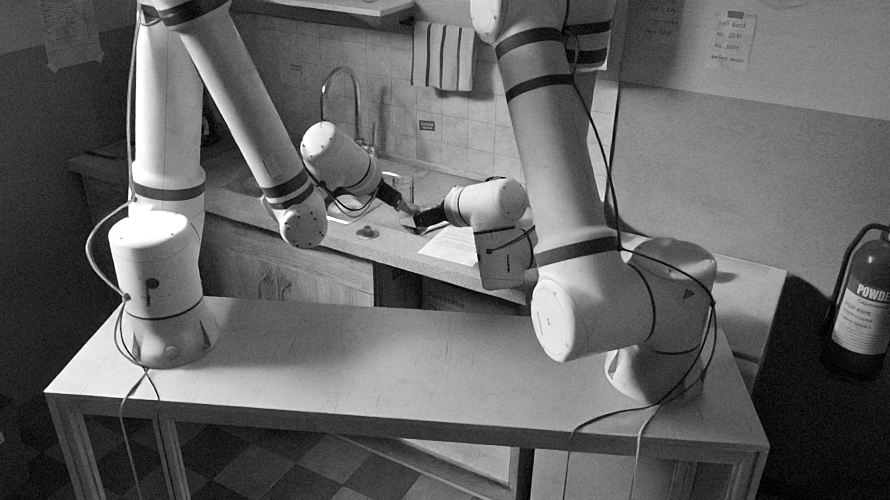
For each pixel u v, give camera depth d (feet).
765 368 7.662
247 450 8.724
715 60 6.660
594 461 6.797
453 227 7.294
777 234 7.036
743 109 6.723
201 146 8.992
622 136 7.389
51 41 8.275
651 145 7.281
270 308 5.770
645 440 4.569
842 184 6.575
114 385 4.932
